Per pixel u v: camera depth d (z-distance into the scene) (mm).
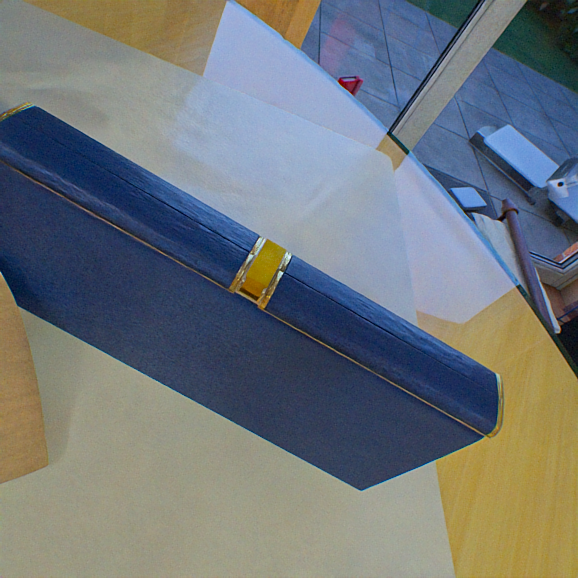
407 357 140
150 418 186
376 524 198
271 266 140
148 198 135
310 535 185
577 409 311
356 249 303
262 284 135
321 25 2545
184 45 381
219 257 133
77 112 272
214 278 133
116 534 159
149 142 283
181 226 134
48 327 191
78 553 151
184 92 329
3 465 147
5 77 266
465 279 347
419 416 146
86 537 155
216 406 188
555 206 2388
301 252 280
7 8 303
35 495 156
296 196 311
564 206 2204
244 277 140
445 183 1355
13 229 149
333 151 364
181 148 291
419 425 149
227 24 435
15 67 274
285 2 533
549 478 264
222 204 277
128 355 183
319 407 162
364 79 2351
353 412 157
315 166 341
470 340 308
